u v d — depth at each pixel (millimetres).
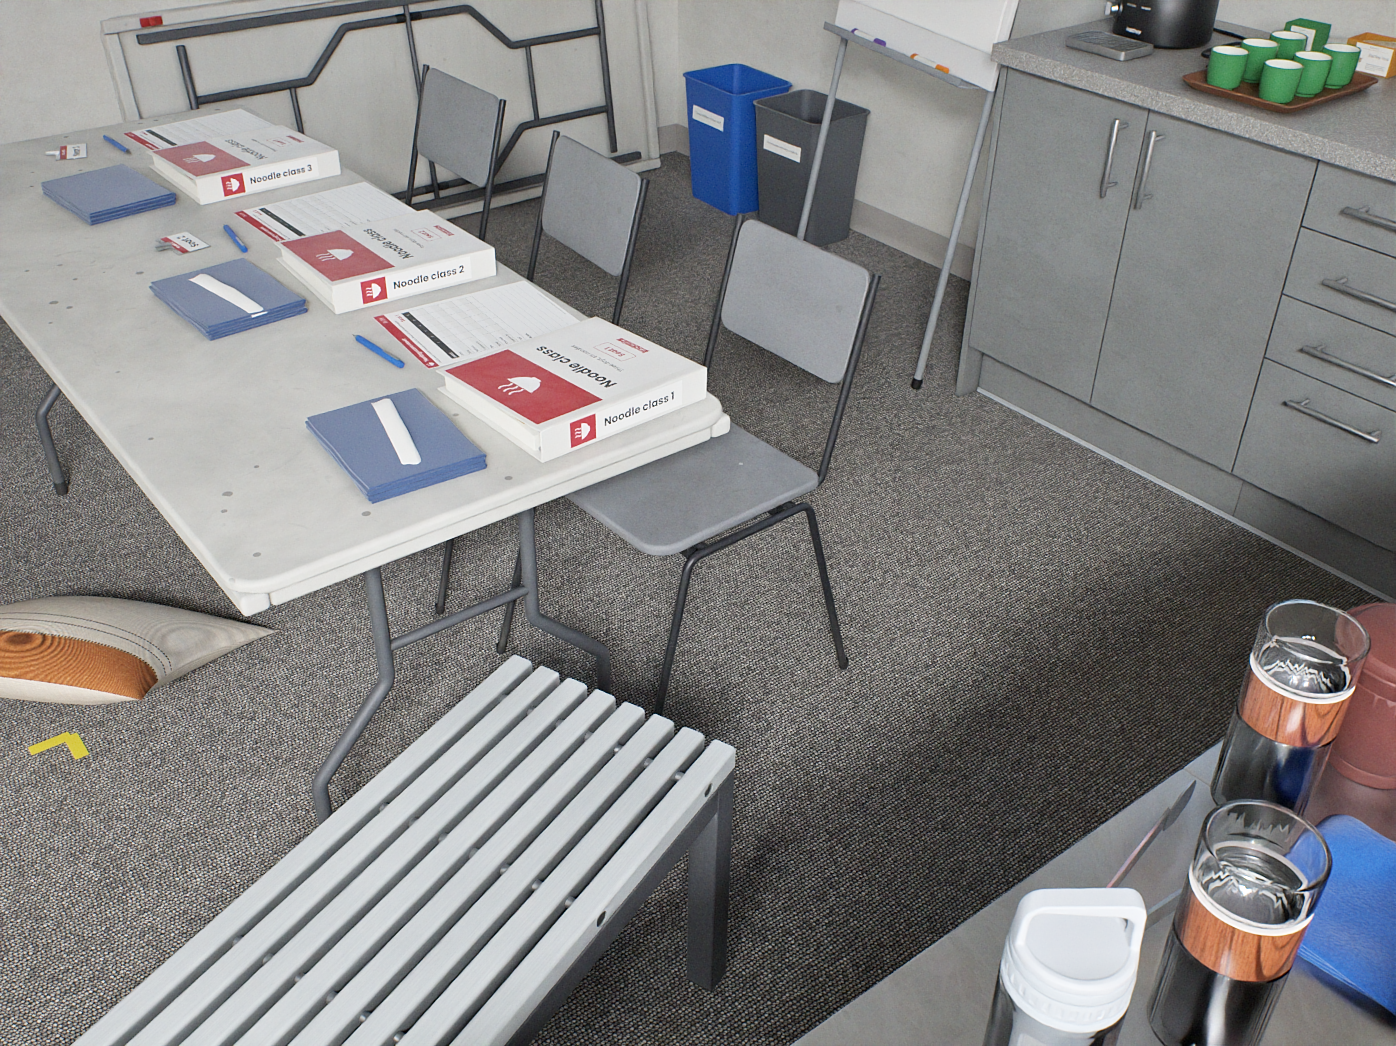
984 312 3396
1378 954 975
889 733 2490
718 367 3686
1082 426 3353
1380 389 2638
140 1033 1418
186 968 1486
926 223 4270
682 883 2188
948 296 4095
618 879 1600
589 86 4705
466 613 2101
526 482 1802
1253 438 2902
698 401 1993
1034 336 3293
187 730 2467
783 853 2245
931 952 982
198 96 3908
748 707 2543
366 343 2113
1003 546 2997
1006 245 3266
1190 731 2507
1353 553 2878
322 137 4188
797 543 2994
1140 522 3086
